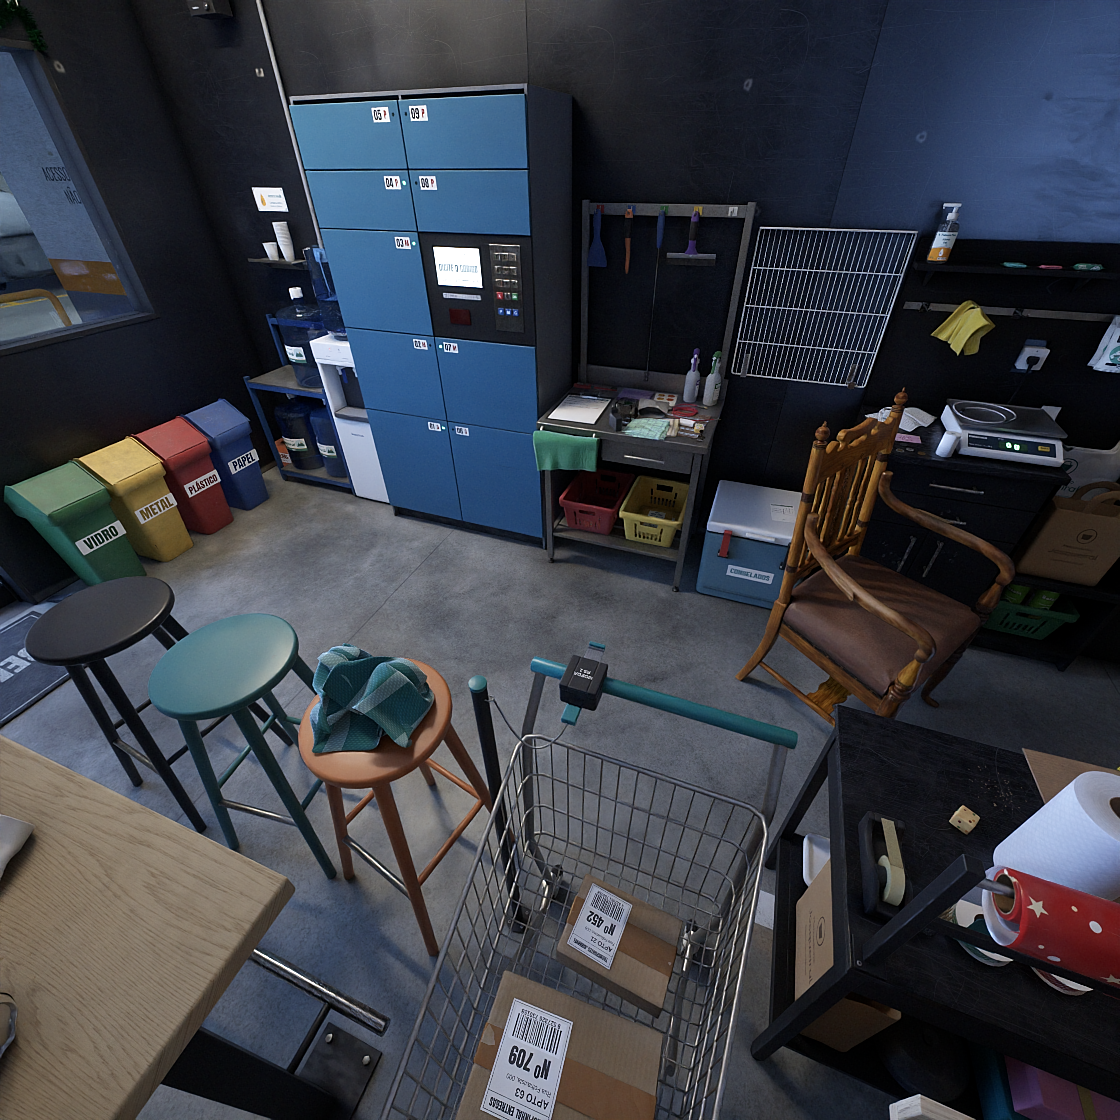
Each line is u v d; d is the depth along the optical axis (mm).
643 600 2500
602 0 1803
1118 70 1503
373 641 2299
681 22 1765
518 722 1963
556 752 1862
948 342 1963
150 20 2376
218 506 2961
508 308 2102
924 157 1745
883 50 1640
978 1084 1042
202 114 2544
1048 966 621
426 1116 734
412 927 1440
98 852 614
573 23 1865
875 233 1904
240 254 2936
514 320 2122
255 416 3404
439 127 1809
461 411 2474
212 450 2906
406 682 1089
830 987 853
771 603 2411
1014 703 2015
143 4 2346
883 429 1663
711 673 2143
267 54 2284
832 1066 1072
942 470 1852
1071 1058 688
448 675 2144
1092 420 1981
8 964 529
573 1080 755
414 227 2043
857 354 2147
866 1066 1071
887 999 813
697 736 1910
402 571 2690
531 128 1749
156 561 2773
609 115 1981
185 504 2840
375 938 1420
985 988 741
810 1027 1066
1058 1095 882
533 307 2065
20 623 2393
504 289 2063
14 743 731
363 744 1069
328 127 1940
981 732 1914
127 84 2414
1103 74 1516
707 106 1866
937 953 774
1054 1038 699
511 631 2342
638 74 1882
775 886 1372
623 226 2179
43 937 547
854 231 1902
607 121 1994
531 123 1742
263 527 3024
